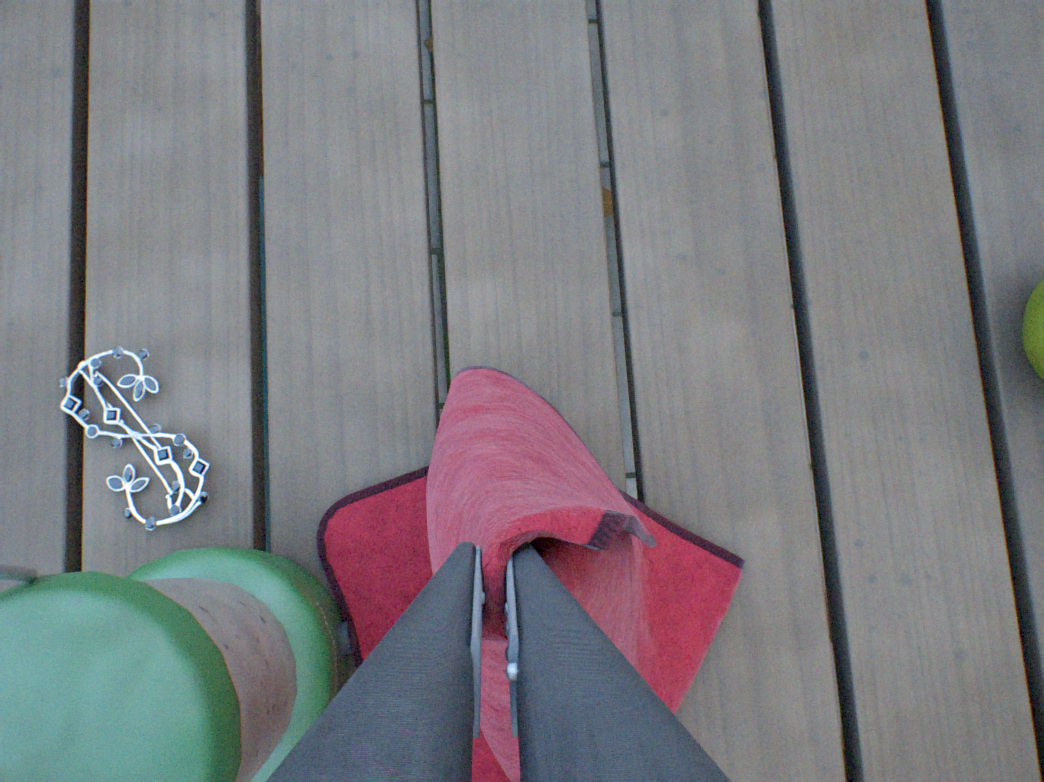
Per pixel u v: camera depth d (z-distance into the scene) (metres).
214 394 0.375
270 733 0.265
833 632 0.375
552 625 0.126
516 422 0.272
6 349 0.378
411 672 0.112
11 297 0.382
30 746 0.195
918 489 0.370
